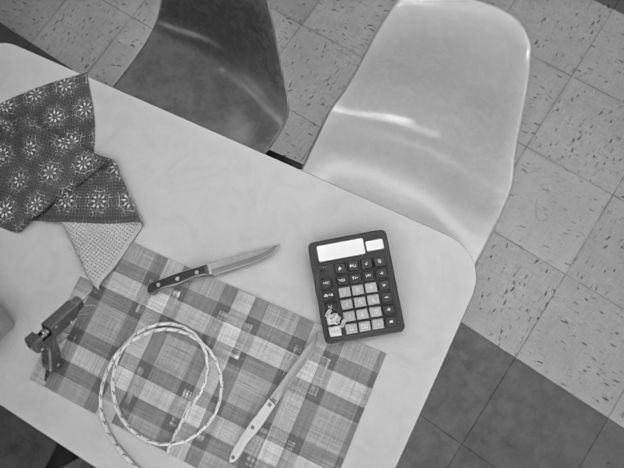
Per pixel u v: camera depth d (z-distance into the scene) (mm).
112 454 818
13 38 1943
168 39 1298
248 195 889
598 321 1458
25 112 983
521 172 1583
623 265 1483
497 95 953
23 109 985
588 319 1462
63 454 1560
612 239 1504
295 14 1810
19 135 954
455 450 1428
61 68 998
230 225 881
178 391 826
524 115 1623
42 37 1926
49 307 888
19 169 956
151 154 931
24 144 957
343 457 773
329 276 811
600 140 1575
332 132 1192
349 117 1179
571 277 1494
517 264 1522
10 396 860
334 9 1795
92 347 860
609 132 1577
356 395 791
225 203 891
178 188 909
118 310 870
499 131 1017
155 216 902
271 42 1076
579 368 1436
